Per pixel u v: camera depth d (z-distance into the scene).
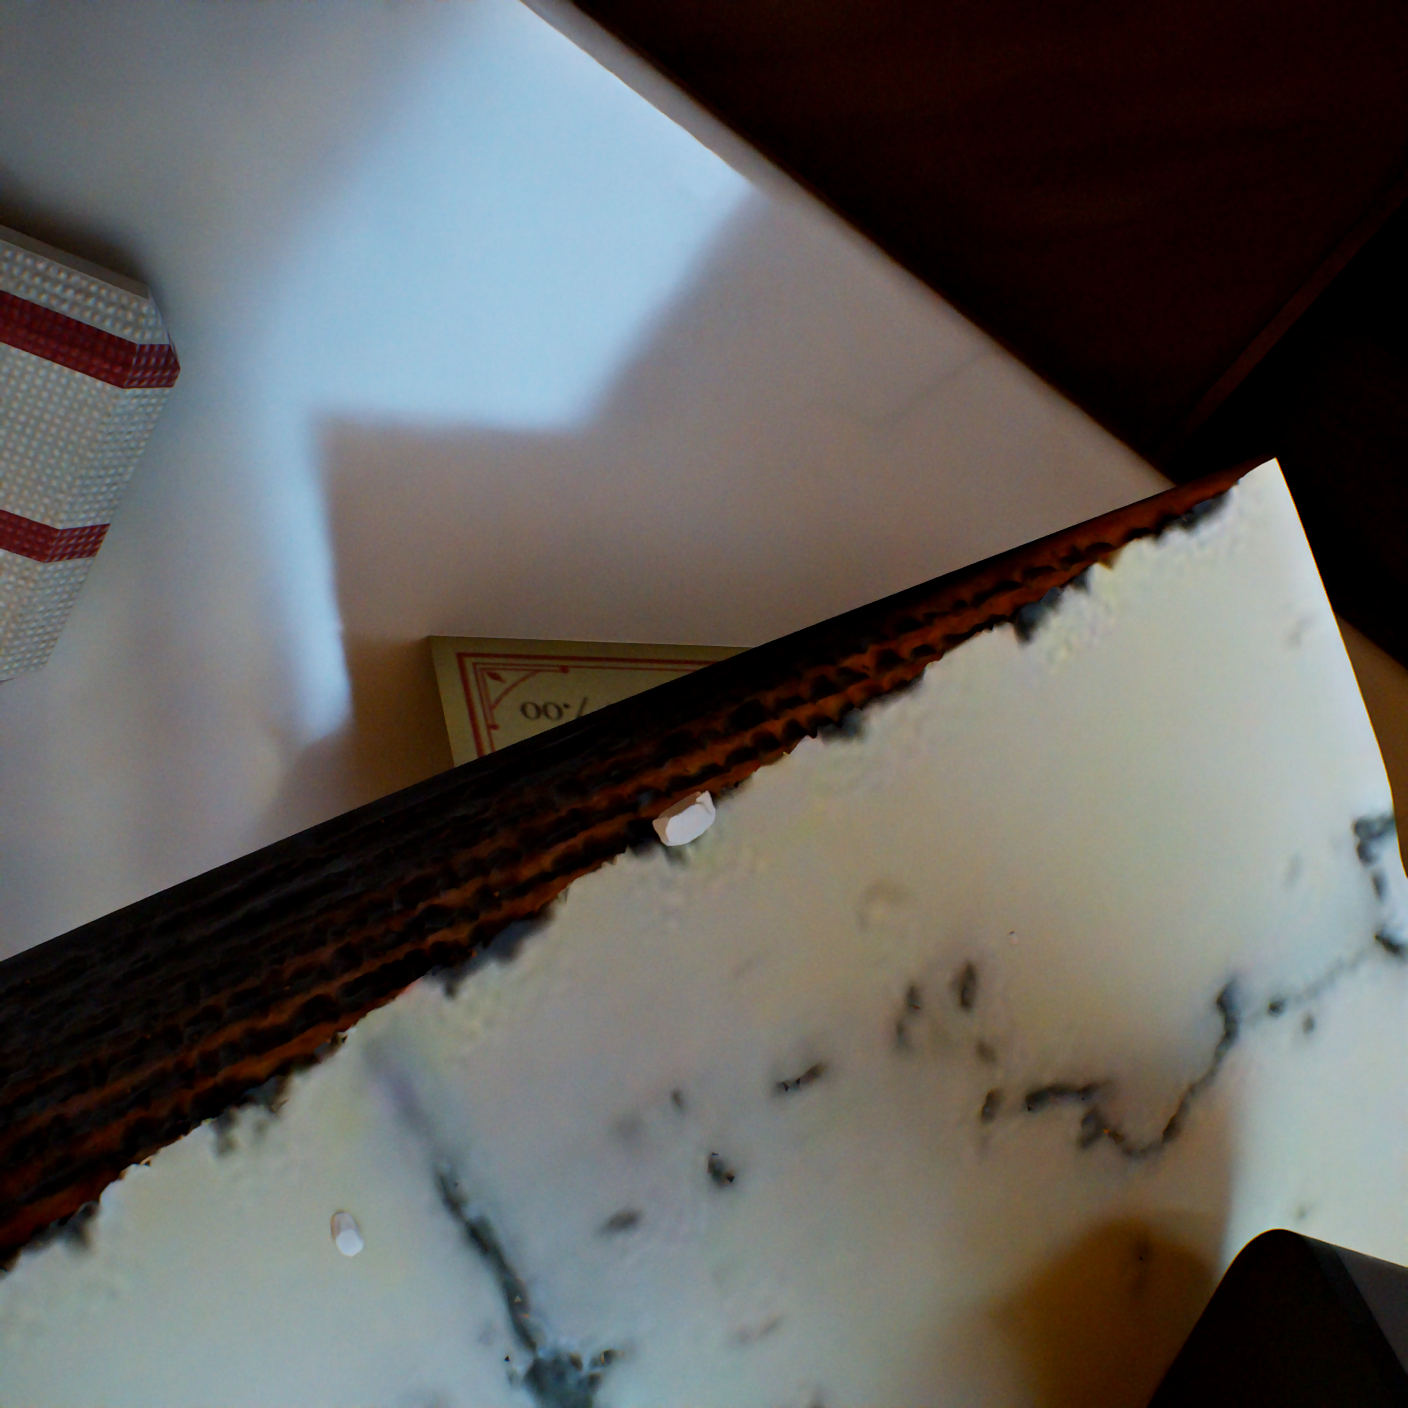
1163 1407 0.102
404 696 0.355
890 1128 0.091
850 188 0.623
